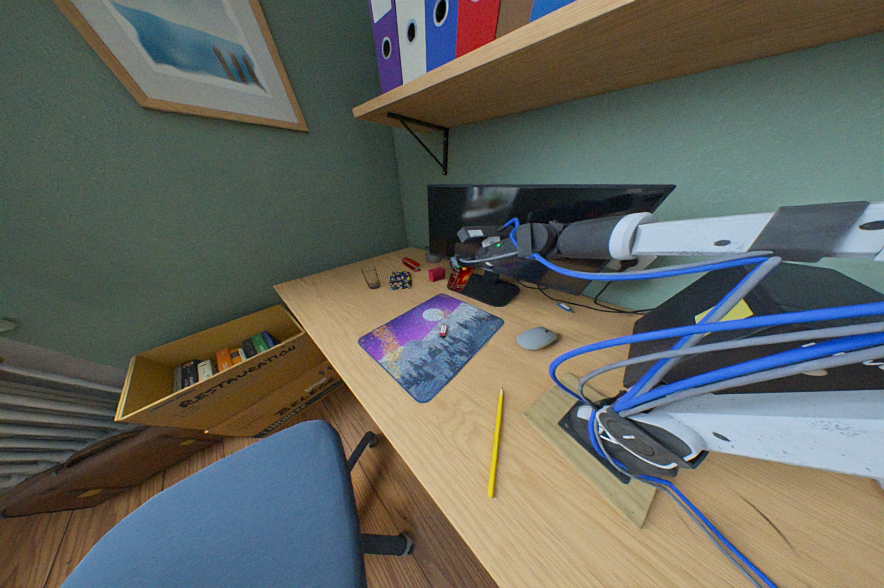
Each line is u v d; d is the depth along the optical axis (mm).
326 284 729
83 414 621
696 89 331
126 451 567
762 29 230
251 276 713
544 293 624
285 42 494
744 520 216
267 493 363
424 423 305
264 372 608
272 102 522
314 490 367
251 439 766
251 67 470
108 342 550
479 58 294
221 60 438
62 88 350
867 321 181
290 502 353
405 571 504
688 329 104
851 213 86
